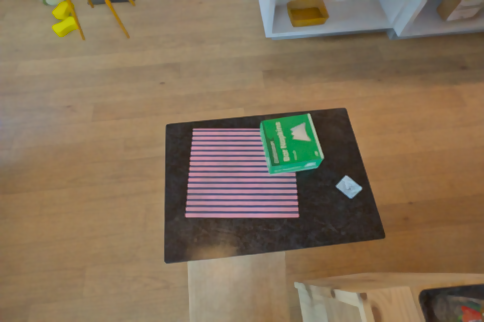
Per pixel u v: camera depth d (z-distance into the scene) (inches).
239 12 92.71
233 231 33.84
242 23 90.45
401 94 78.11
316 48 85.62
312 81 80.16
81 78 81.20
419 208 64.31
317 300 40.19
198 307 40.45
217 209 34.84
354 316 35.81
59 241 61.62
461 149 70.71
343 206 35.06
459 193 65.79
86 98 78.13
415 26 83.00
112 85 80.02
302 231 33.79
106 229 62.68
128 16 92.28
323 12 83.84
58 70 82.55
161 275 58.58
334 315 35.87
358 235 33.53
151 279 58.25
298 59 83.74
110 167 69.13
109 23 90.93
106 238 61.84
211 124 40.25
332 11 85.95
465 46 85.69
